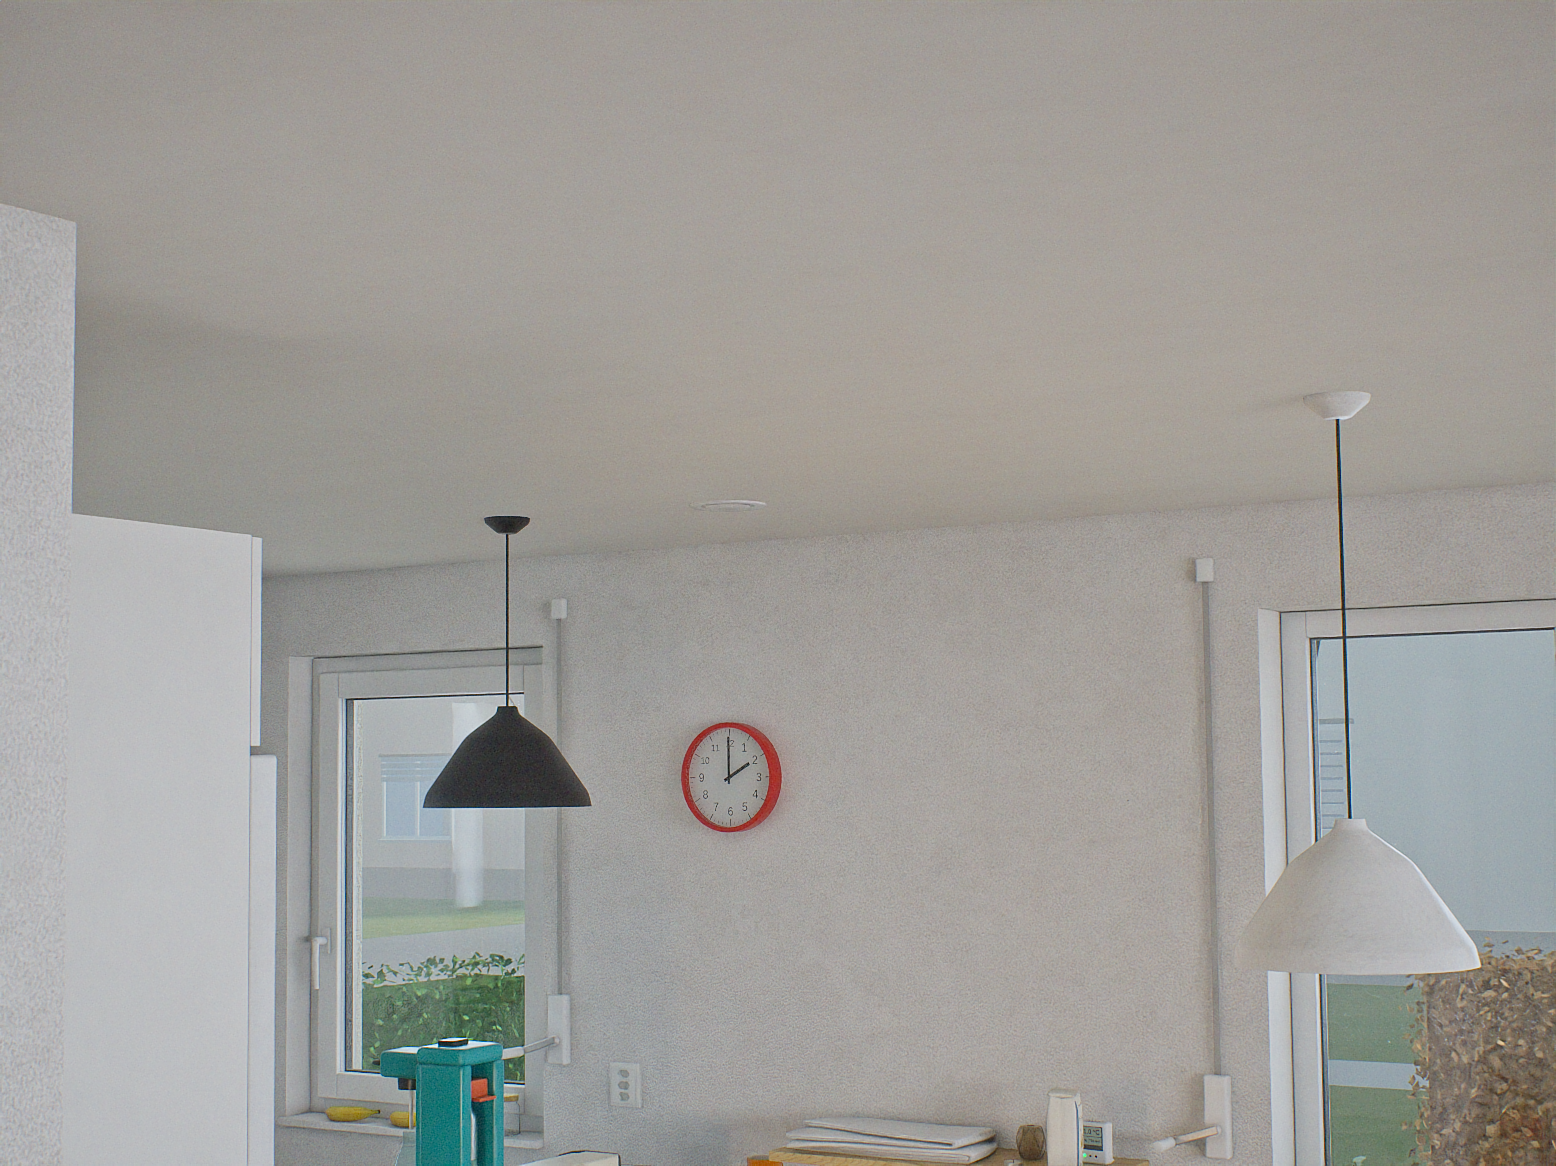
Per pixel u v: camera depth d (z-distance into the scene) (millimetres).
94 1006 2674
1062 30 1758
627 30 1748
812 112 1968
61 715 2273
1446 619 4745
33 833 2235
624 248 2463
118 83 1865
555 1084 5680
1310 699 4903
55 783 2262
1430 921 3289
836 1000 5282
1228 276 2632
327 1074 6159
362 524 5047
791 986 5347
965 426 3734
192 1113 2795
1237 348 3076
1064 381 3319
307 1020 6224
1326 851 3372
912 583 5251
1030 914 5043
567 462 4105
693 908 5502
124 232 2367
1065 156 2116
